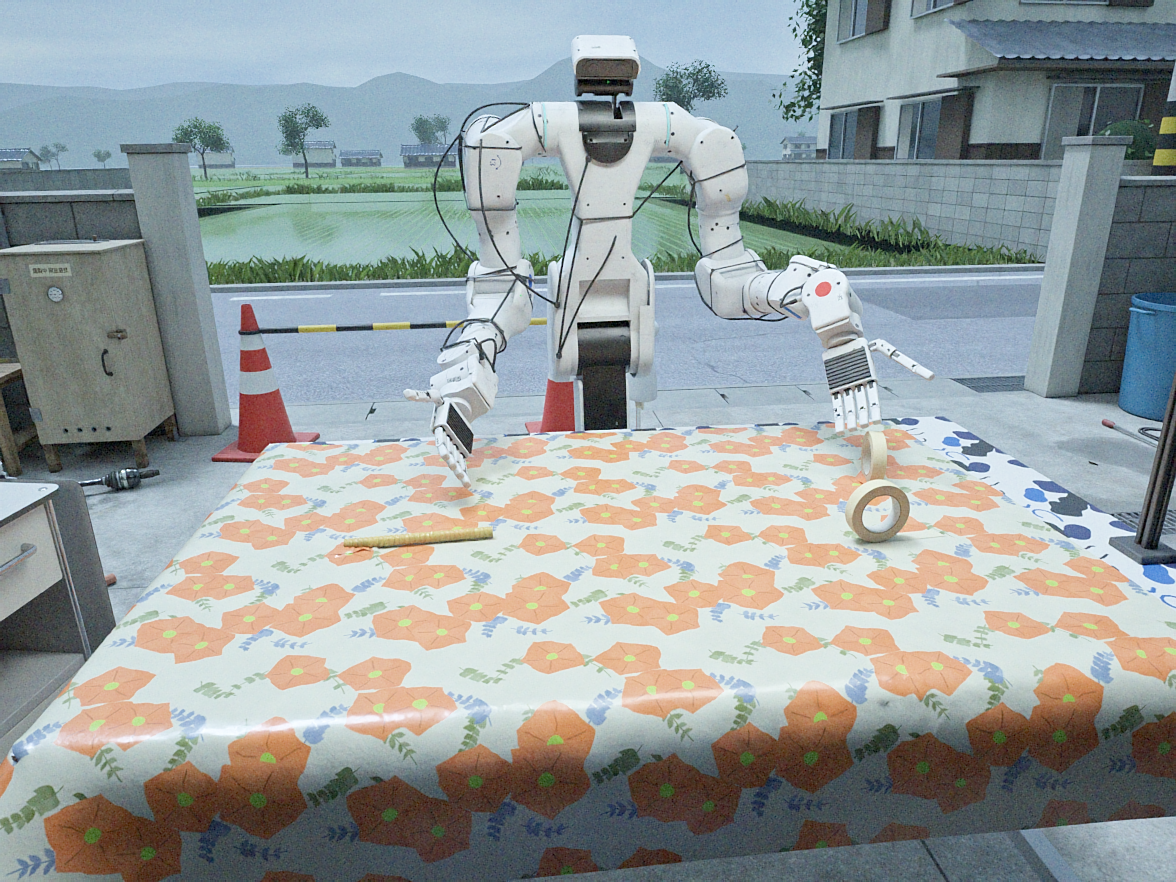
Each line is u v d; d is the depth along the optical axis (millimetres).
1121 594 944
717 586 974
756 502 1210
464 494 1250
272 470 1338
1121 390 4205
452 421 1256
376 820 729
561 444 1465
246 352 3560
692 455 1404
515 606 935
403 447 1458
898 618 902
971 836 1579
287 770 718
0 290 3216
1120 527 1116
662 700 763
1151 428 3891
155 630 885
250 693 777
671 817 761
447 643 865
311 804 721
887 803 783
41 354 3323
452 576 1004
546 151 1516
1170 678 798
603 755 742
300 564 1037
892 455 1394
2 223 3553
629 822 757
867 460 1292
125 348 3403
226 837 720
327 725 735
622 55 1431
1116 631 865
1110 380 4484
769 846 782
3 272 3201
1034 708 782
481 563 1036
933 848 1553
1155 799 811
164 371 3785
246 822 719
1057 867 1253
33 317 3271
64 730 725
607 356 1689
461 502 1221
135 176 3537
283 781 717
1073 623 884
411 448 1453
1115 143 3979
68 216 3595
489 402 1339
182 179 3631
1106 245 4170
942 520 1142
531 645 860
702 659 826
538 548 1074
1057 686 788
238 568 1027
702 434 1510
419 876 746
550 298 1674
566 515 1173
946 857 1532
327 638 876
